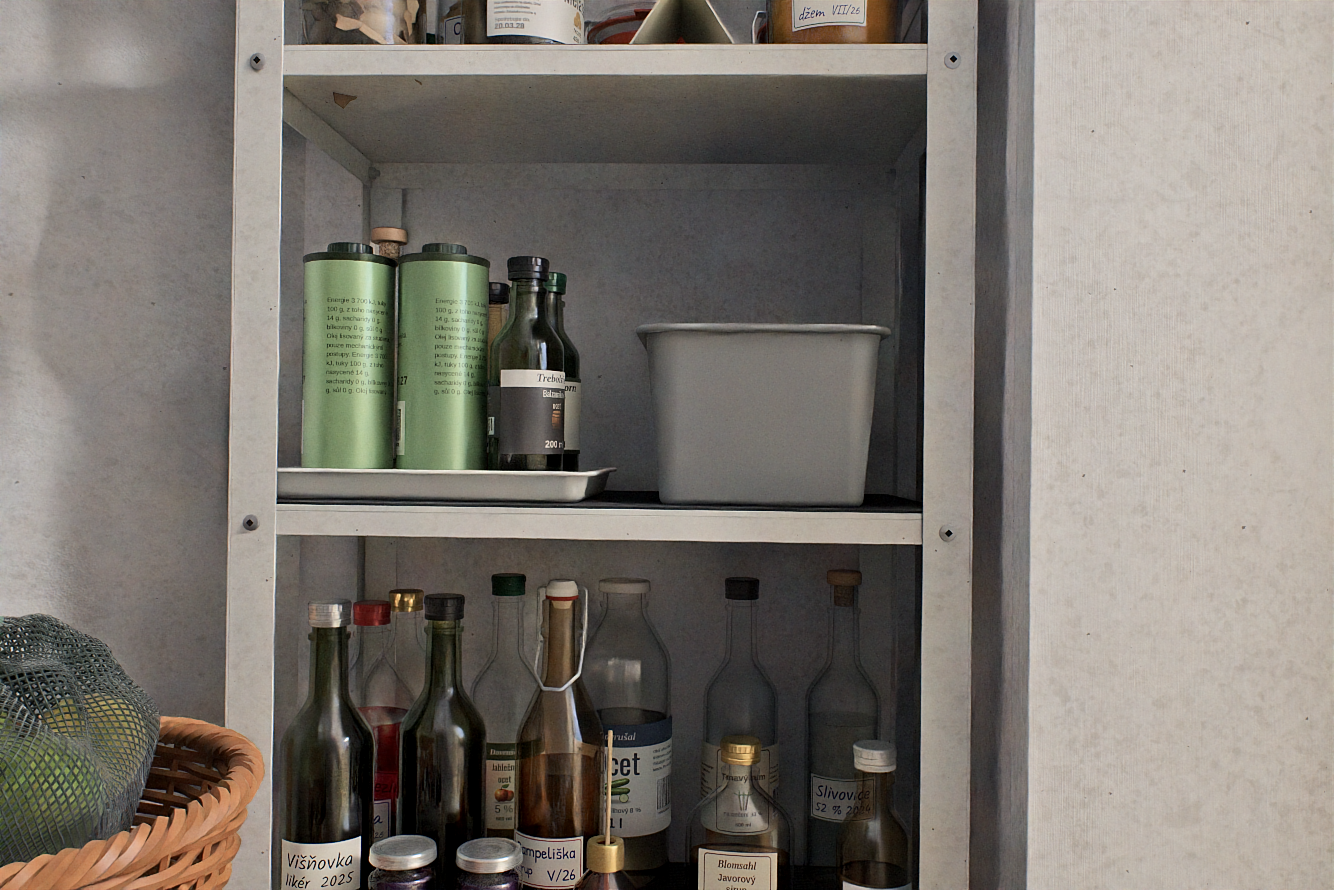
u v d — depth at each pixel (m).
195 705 0.956
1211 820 0.654
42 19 0.855
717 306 1.023
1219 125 0.658
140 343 0.917
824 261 1.020
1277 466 0.655
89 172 0.884
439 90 0.816
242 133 0.736
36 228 0.853
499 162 1.019
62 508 0.869
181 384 0.945
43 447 0.857
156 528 0.928
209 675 0.966
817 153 0.975
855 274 1.019
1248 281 0.656
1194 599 0.656
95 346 0.888
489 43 0.766
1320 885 0.651
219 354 0.972
